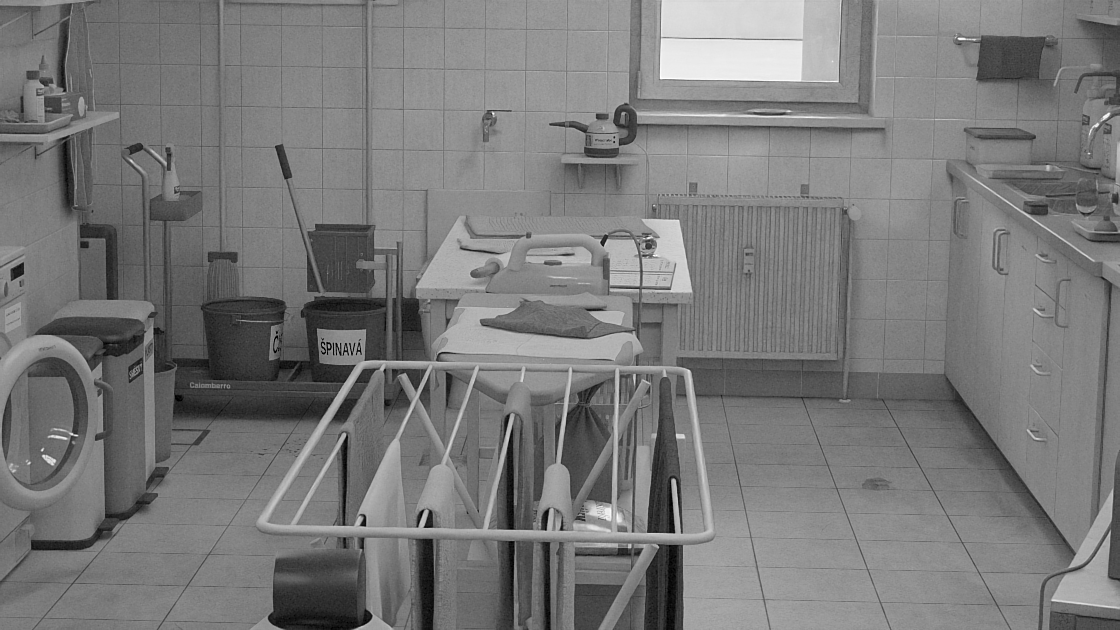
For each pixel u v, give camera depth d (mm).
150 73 8126
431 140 8135
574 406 5627
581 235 4925
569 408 5864
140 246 8234
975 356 7499
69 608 5531
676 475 3009
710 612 5578
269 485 6799
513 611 3653
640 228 6094
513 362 4090
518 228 6060
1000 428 6978
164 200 7598
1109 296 5543
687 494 6766
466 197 8143
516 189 8155
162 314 8274
